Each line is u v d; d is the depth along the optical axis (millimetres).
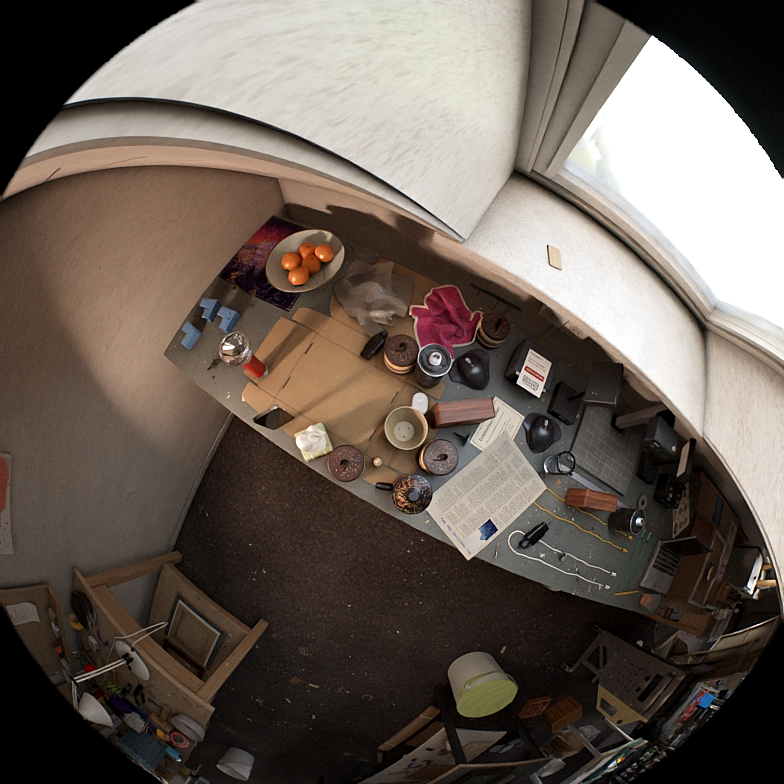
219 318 813
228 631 1061
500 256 493
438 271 994
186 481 1302
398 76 61
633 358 468
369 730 1088
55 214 168
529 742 632
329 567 1396
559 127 261
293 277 757
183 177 492
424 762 706
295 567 1383
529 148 391
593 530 728
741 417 310
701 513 791
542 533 697
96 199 271
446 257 904
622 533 723
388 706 1168
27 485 276
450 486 744
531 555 709
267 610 1304
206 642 1011
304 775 798
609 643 1068
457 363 807
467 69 84
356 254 881
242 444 1510
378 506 725
